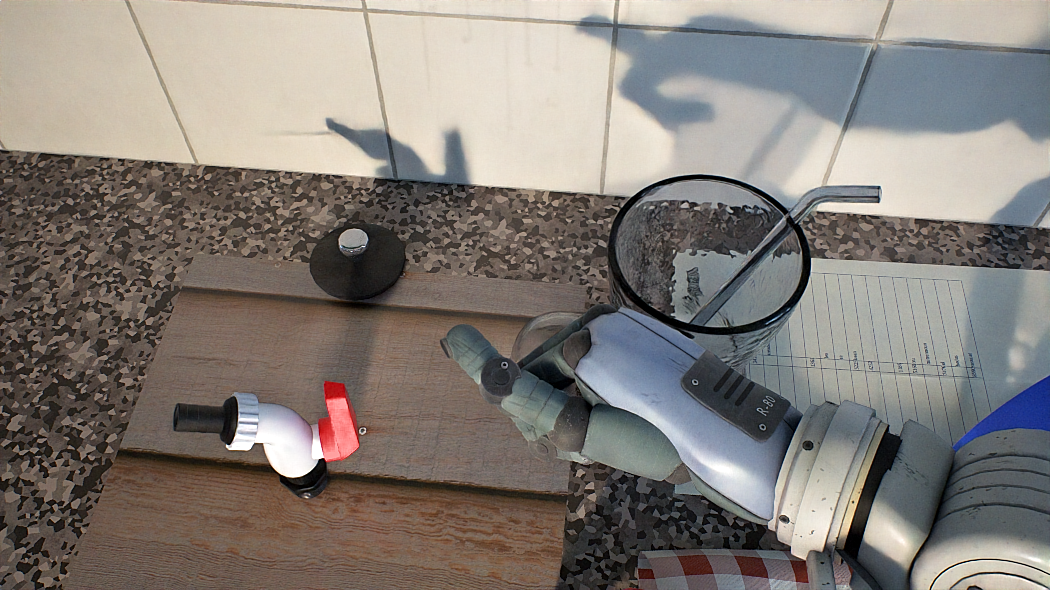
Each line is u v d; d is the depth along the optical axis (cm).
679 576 47.7
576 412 37.6
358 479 55.4
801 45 55.1
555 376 38.9
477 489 54.9
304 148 67.3
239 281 63.7
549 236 65.7
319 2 56.5
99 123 67.6
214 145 68.2
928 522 33.9
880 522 33.8
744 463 36.1
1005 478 33.6
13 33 61.4
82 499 55.1
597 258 64.6
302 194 68.3
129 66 62.7
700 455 36.5
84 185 69.2
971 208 64.6
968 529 32.2
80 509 54.8
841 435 35.4
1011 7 51.5
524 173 66.9
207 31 59.4
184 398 58.7
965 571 32.3
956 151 60.5
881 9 52.5
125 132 68.1
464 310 62.1
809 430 36.1
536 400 37.8
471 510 54.2
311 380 59.2
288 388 58.9
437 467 55.7
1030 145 59.4
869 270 63.5
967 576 32.3
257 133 66.6
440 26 57.0
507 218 66.7
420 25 57.1
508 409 38.3
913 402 57.8
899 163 61.9
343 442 49.9
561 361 38.5
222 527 53.8
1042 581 30.9
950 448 37.2
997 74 55.2
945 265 63.6
